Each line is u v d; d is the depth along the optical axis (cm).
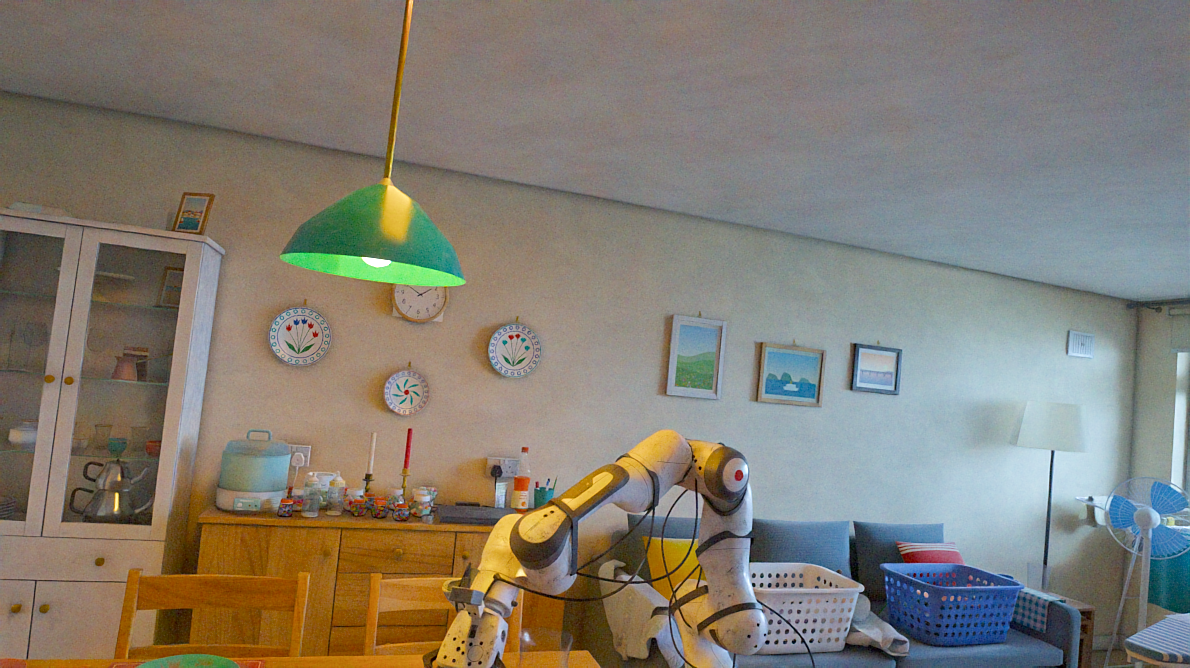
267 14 184.0
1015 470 421.7
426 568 269.2
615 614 283.8
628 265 343.6
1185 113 186.3
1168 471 432.3
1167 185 241.8
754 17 163.1
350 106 247.3
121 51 216.1
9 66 236.4
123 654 151.8
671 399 349.2
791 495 370.1
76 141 270.0
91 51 218.0
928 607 293.4
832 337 380.9
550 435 328.8
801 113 215.4
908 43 167.2
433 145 282.9
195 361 262.3
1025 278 425.2
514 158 290.0
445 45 193.1
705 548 147.4
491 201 322.7
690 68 192.7
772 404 367.7
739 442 360.9
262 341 290.2
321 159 299.4
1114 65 166.1
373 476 303.0
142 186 277.2
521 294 326.1
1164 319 445.0
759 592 261.2
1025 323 427.3
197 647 158.8
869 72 184.1
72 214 269.1
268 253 291.7
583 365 334.9
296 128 277.3
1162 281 393.2
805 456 373.5
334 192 300.8
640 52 186.3
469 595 114.6
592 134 252.6
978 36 160.5
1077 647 308.9
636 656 258.3
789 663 263.2
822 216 332.1
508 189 325.4
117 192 274.3
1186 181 235.9
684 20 167.7
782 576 305.0
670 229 351.4
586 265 336.7
